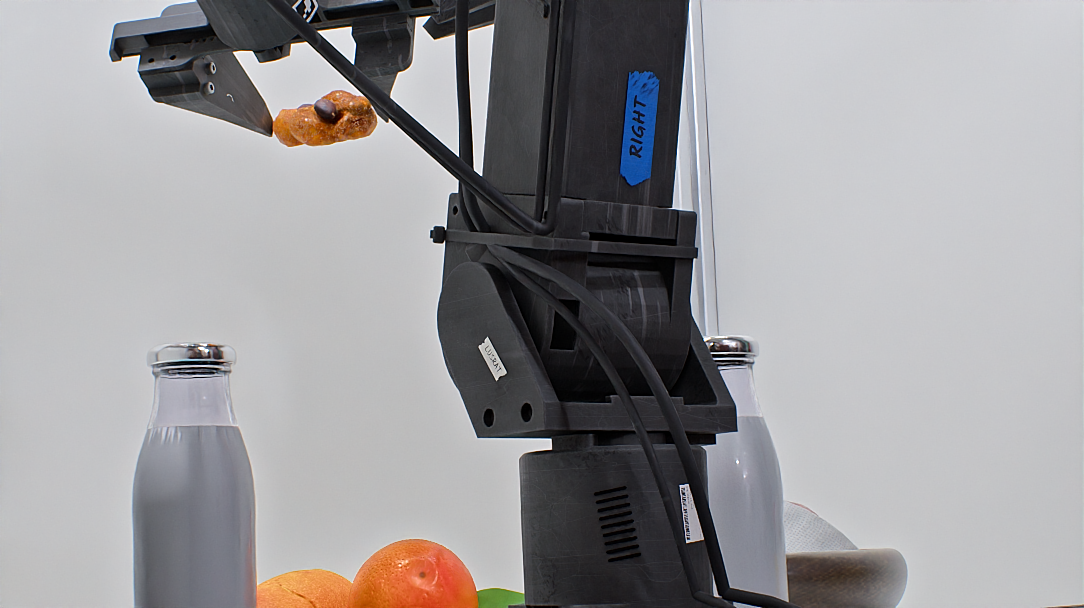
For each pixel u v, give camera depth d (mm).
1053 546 1392
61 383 1288
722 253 1664
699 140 1677
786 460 1595
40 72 1306
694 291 1648
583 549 580
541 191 583
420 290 1501
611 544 578
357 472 1439
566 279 578
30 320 1279
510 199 609
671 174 625
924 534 1481
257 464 1382
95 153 1327
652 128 617
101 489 1297
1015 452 1422
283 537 1389
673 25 620
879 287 1529
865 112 1550
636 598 576
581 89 600
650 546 580
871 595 1089
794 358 1594
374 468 1450
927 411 1486
